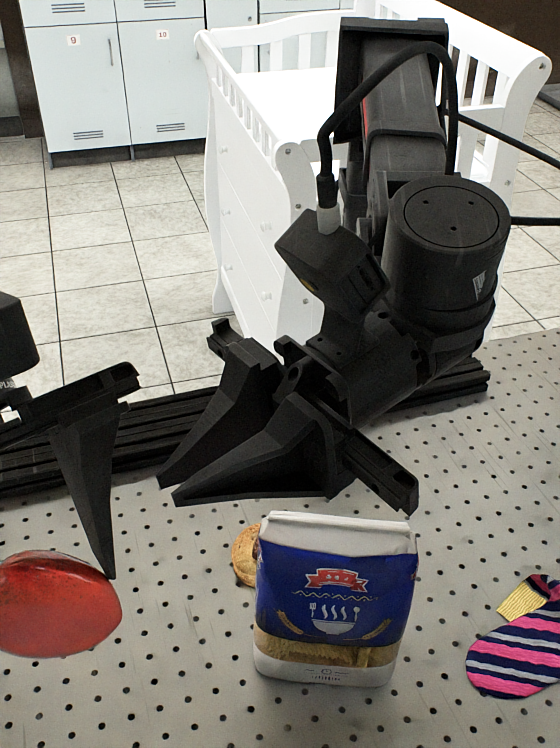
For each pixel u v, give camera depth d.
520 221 0.447
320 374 0.387
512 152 1.494
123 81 3.404
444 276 0.366
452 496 0.831
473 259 0.358
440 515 0.809
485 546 0.775
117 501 0.822
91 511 0.346
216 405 0.391
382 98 0.540
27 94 3.784
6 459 0.830
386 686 0.651
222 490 0.377
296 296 1.567
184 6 3.286
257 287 1.936
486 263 0.365
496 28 4.294
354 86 0.636
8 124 3.888
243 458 0.363
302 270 0.357
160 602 0.718
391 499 0.345
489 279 0.380
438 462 0.874
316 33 3.524
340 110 0.318
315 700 0.641
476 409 0.952
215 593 0.727
